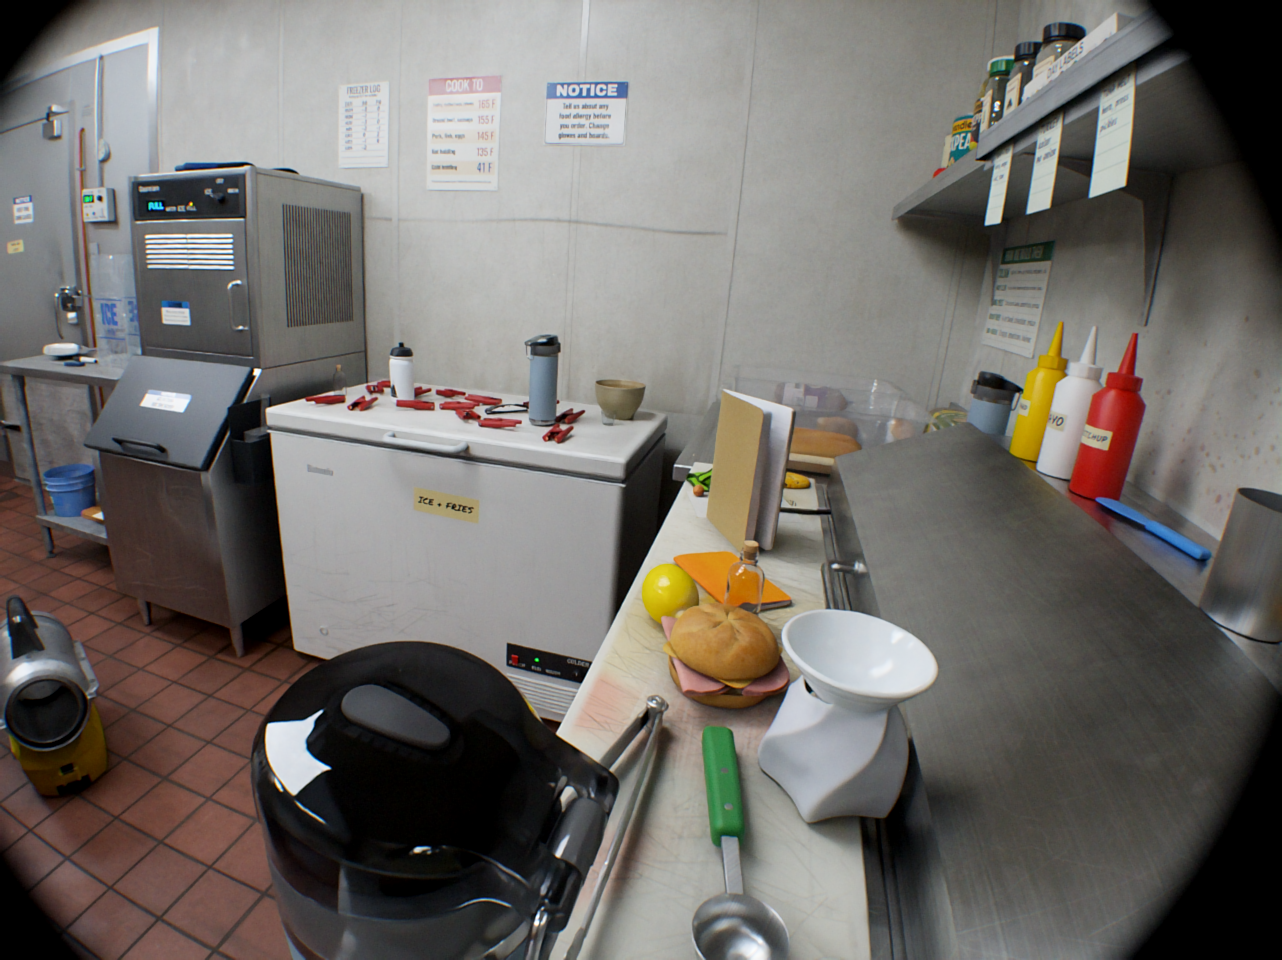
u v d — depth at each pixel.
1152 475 0.846
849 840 0.420
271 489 2.014
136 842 1.284
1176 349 0.813
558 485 1.593
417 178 2.170
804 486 1.184
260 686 1.887
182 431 1.795
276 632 2.177
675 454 2.197
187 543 1.866
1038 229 1.388
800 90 1.777
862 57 1.705
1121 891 0.273
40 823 1.259
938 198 1.428
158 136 2.413
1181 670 0.397
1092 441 0.774
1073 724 0.399
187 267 1.864
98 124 2.488
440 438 1.643
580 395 2.232
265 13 2.141
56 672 1.309
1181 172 0.794
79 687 1.358
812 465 1.343
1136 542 0.638
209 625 2.171
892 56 1.682
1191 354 0.774
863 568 0.760
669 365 2.116
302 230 1.964
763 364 2.032
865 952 0.338
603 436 1.720
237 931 1.130
